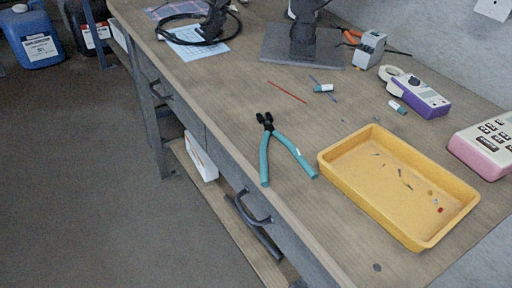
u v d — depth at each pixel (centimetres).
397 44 98.1
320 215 55.4
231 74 83.3
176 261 139.3
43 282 129.9
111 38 222.2
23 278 130.4
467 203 56.9
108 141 185.7
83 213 152.6
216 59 87.8
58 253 138.5
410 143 69.4
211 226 152.1
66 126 191.9
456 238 53.9
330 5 113.7
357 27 107.0
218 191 139.0
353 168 62.8
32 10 217.4
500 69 78.2
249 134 68.2
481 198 60.2
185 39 93.6
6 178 163.5
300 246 64.4
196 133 92.7
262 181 58.0
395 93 79.6
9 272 131.7
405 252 51.5
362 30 105.7
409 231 49.5
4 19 207.8
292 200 57.2
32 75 224.3
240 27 100.7
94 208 154.8
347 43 94.4
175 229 149.8
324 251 50.9
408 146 62.7
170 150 159.3
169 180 169.2
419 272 49.4
